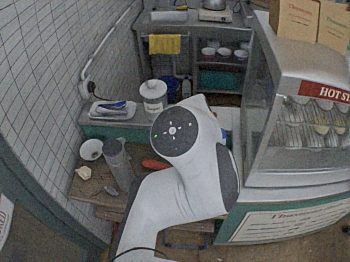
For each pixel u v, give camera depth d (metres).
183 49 2.247
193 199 0.327
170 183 0.347
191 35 1.697
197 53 1.968
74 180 0.982
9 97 0.558
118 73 1.544
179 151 0.307
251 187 0.772
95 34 1.133
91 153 1.066
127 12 1.563
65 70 0.903
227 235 1.152
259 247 1.372
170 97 2.268
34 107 0.715
